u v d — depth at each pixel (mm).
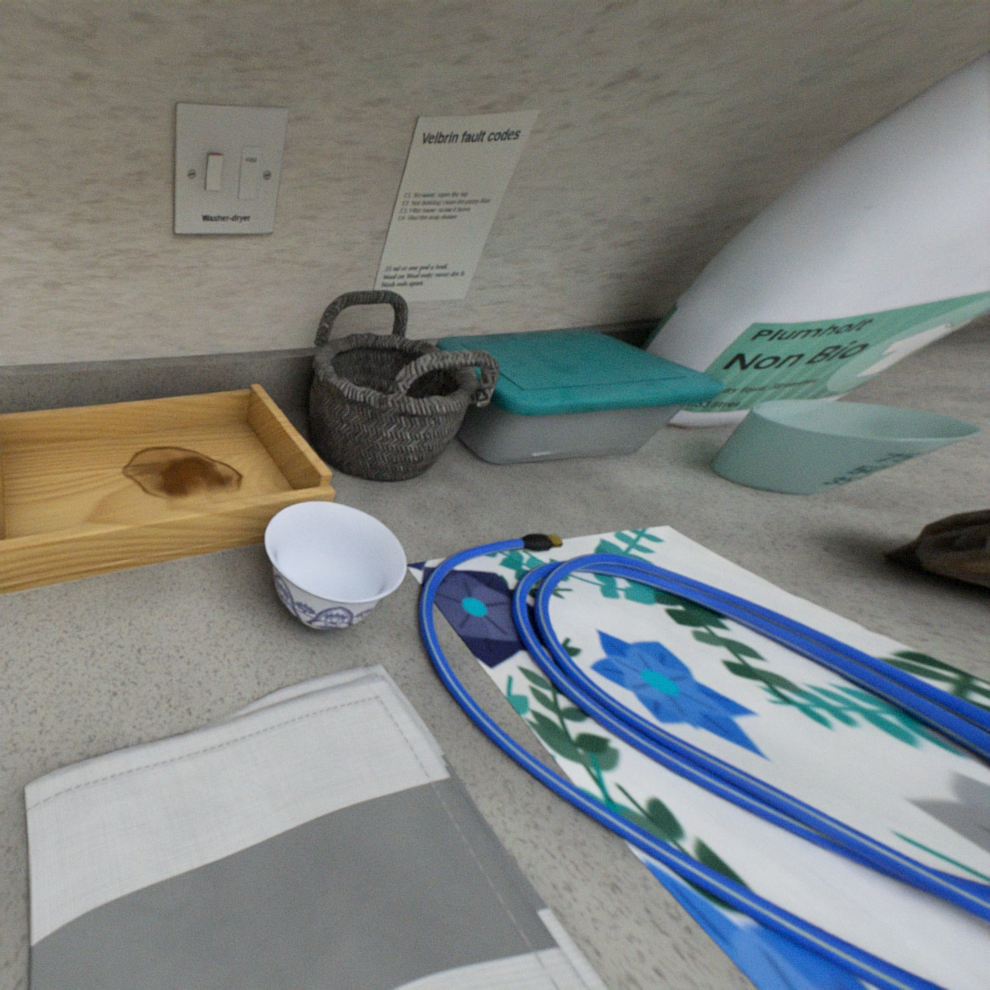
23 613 344
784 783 306
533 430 509
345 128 439
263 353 529
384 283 527
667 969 247
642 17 463
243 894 235
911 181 469
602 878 261
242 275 487
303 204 465
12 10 355
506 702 316
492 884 246
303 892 237
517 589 374
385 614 360
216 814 257
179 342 510
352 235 492
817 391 565
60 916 228
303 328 535
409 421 424
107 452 471
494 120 465
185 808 258
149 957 221
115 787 262
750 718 328
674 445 545
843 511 477
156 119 402
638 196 547
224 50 390
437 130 457
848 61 534
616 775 292
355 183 466
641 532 440
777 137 554
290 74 408
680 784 295
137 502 420
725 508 471
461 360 391
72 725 290
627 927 252
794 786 306
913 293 508
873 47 534
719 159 549
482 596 376
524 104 468
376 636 345
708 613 381
